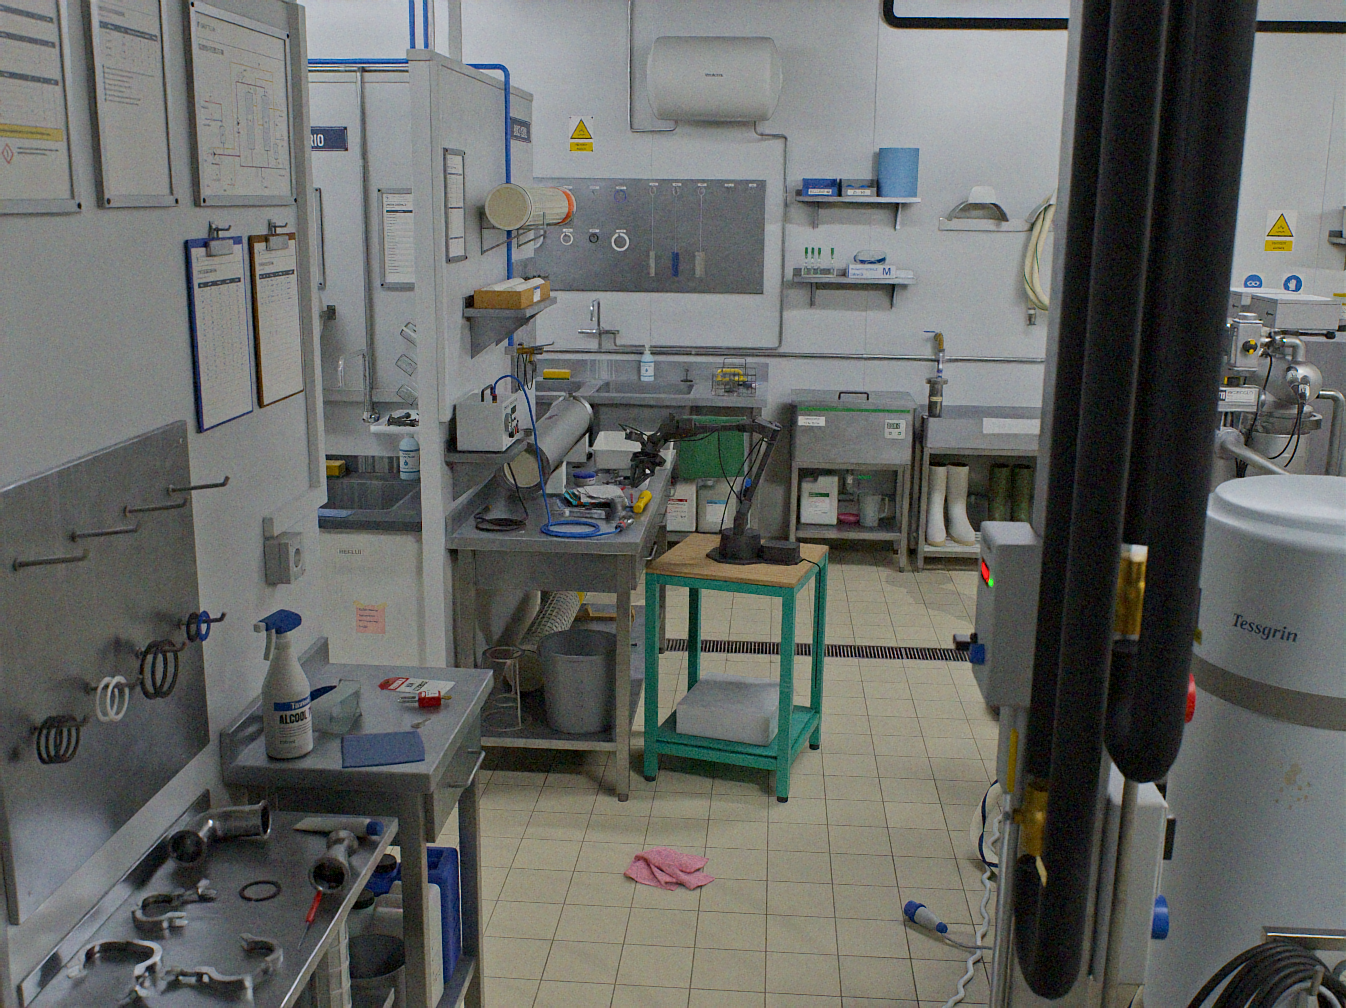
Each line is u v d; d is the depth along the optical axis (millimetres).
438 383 3826
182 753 2162
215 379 2264
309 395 2739
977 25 6535
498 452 3936
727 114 6488
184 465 2141
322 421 2782
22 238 1682
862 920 3484
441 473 3900
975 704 4999
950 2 6582
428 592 3972
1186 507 1274
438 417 3850
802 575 4093
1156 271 1355
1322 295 6755
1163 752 1335
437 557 3945
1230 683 2107
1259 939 2129
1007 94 6659
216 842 2175
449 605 4047
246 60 2355
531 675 4466
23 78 1655
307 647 2794
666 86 6386
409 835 2394
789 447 7017
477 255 4286
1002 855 2022
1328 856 2055
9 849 1667
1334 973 2066
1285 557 2007
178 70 2106
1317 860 2062
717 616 6025
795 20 6660
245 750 2417
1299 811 2058
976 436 6571
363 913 2678
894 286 6791
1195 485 1270
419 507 4109
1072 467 1467
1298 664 2019
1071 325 1438
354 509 4075
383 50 6852
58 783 1777
